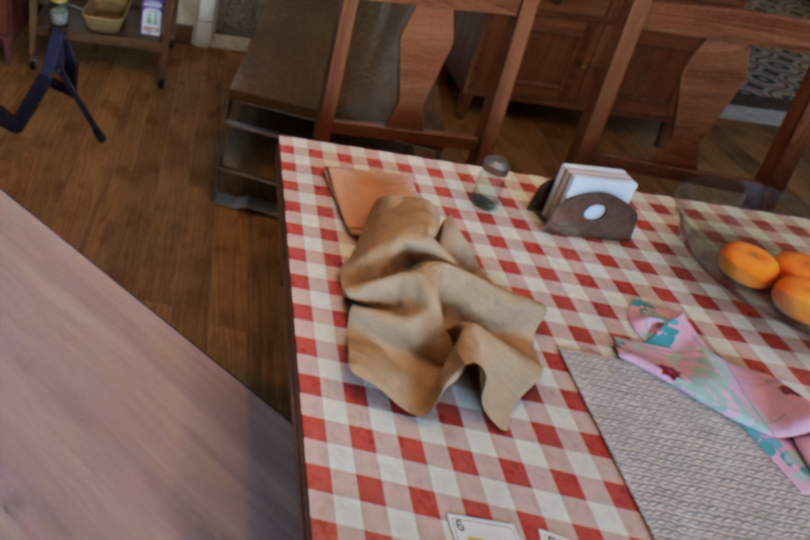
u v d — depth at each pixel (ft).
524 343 2.597
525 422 2.305
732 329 2.739
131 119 8.283
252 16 11.485
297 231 3.113
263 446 3.375
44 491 3.115
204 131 8.139
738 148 8.544
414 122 5.086
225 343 5.360
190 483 3.189
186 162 7.541
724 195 7.603
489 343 2.419
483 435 2.252
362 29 7.797
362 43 7.442
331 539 1.932
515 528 1.991
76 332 3.930
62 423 3.419
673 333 2.638
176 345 3.891
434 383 2.404
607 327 2.708
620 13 4.700
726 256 2.965
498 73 4.869
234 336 5.427
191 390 3.634
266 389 5.009
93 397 3.561
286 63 6.879
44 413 3.462
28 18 9.772
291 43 7.328
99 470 3.217
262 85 6.423
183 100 8.779
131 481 3.180
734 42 4.516
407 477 2.108
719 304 2.860
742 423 2.320
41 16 9.305
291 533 3.018
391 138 5.144
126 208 6.768
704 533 2.000
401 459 2.159
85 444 3.328
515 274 2.947
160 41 8.916
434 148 5.786
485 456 2.186
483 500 2.059
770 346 2.672
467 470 2.140
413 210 2.946
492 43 8.239
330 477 2.093
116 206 6.786
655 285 2.939
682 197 7.519
